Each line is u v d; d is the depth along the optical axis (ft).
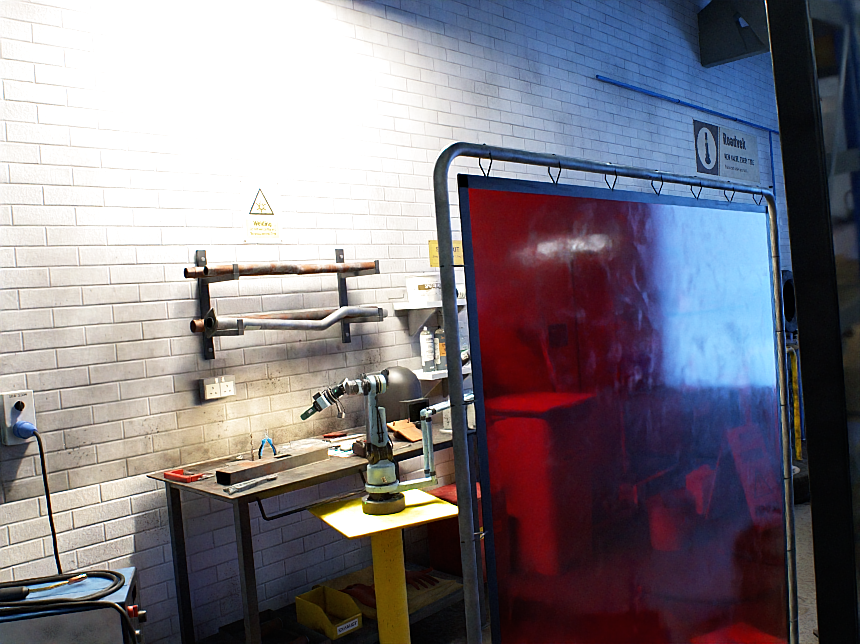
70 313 8.987
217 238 10.440
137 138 9.651
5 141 8.507
